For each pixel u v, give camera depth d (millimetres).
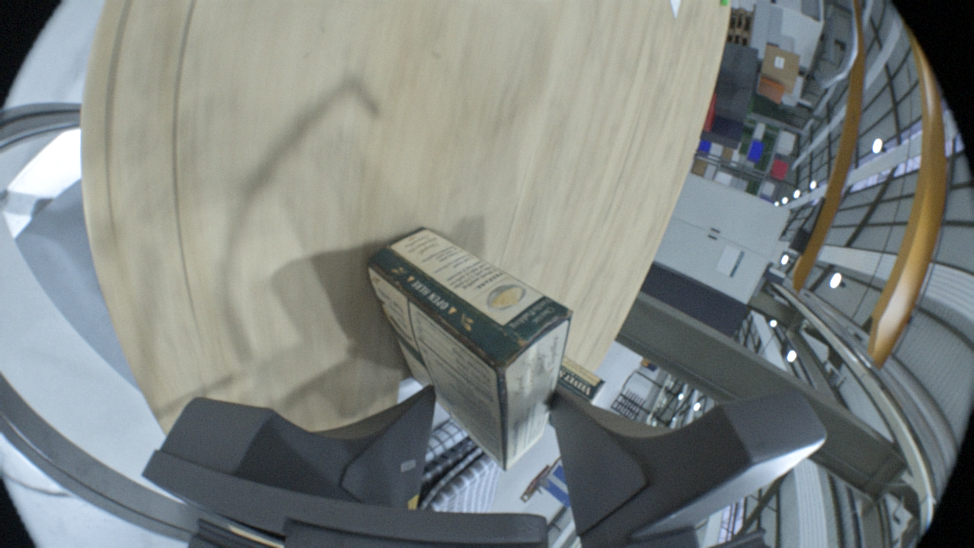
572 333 435
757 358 2548
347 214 116
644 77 241
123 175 53
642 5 183
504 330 92
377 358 168
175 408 91
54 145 254
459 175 149
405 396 206
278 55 70
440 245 131
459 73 118
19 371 302
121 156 50
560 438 123
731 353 2757
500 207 184
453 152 139
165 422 89
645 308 3408
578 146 214
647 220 472
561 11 135
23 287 308
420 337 119
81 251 358
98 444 601
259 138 80
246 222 89
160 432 820
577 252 305
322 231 112
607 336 678
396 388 194
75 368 508
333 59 82
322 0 68
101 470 118
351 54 85
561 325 97
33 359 360
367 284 140
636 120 269
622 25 179
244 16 56
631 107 249
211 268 86
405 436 99
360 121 101
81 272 369
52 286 311
